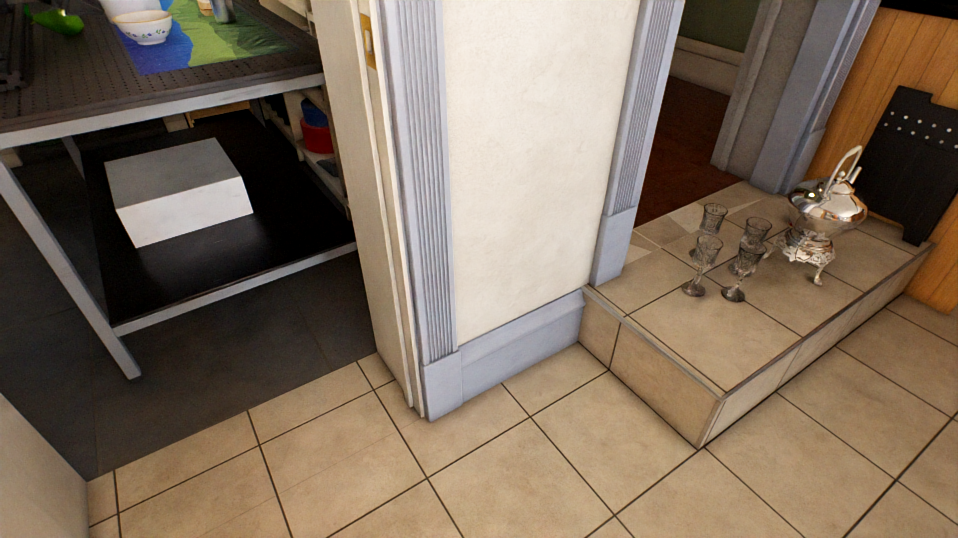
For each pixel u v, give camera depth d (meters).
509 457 1.330
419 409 1.408
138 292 1.495
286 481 1.277
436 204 1.012
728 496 1.249
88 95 1.145
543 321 1.470
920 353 1.618
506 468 1.306
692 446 1.358
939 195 1.590
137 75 1.250
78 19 1.520
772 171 1.920
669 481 1.279
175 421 1.414
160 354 1.607
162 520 1.200
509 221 1.194
